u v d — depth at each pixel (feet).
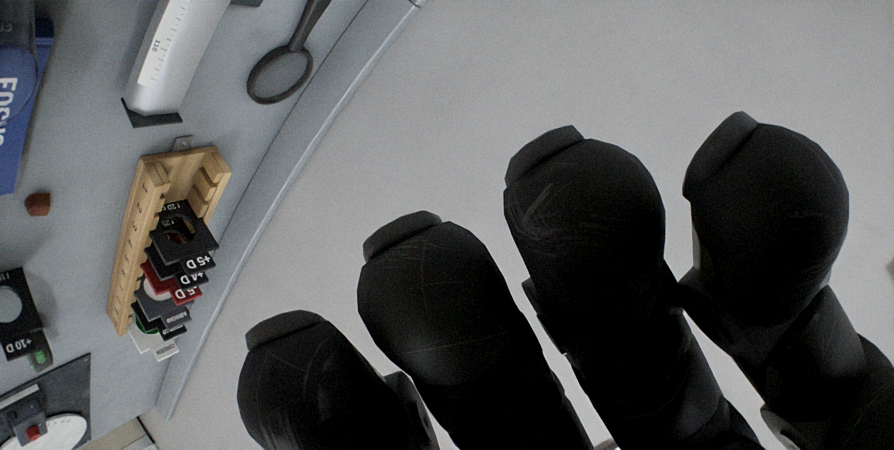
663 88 1.325
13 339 0.982
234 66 1.354
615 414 0.168
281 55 1.429
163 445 3.973
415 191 1.798
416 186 1.789
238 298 2.495
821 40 1.056
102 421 2.767
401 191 1.824
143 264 1.597
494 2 1.450
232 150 1.752
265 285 2.347
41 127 0.853
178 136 1.417
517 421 0.174
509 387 0.177
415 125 1.715
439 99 1.644
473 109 1.604
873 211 1.133
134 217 1.438
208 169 1.577
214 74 1.311
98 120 1.040
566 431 0.183
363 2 1.538
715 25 1.191
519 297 1.746
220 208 2.043
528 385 0.180
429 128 1.695
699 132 1.320
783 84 1.159
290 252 2.189
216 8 0.944
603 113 1.428
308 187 2.023
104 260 1.575
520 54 1.476
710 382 0.166
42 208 1.015
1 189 0.772
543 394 0.180
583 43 1.381
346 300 2.116
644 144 1.404
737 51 1.189
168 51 0.938
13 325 1.004
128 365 2.499
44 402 1.815
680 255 1.458
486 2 1.461
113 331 2.048
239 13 1.164
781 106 1.183
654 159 1.405
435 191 1.762
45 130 0.875
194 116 1.403
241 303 2.495
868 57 0.997
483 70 1.545
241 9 1.155
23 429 1.517
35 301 1.316
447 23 1.541
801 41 1.087
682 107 1.319
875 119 1.049
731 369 1.483
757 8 1.114
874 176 1.103
